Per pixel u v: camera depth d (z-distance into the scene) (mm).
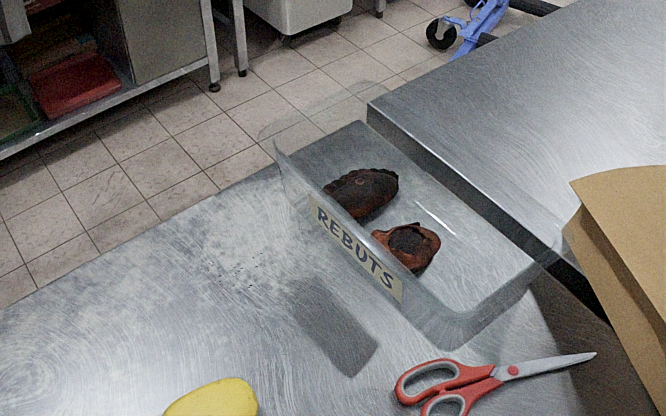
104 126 2268
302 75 2455
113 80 2169
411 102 914
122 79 2179
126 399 610
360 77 2443
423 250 708
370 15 2747
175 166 2123
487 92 931
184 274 713
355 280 708
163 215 1979
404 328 666
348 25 2692
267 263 724
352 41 2610
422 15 2751
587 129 878
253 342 656
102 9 2070
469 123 883
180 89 2403
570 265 721
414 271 696
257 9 2548
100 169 2117
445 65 975
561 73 966
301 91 2386
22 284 1798
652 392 599
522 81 950
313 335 661
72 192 2047
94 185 2067
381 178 763
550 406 603
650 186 681
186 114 2303
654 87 949
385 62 2510
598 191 680
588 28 1059
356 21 2714
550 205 781
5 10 1603
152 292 696
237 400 597
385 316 676
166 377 627
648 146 856
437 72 962
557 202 784
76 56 2237
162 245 741
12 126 2014
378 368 635
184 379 626
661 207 660
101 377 625
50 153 2174
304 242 744
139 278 709
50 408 600
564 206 780
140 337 658
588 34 1045
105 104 2101
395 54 2548
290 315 678
